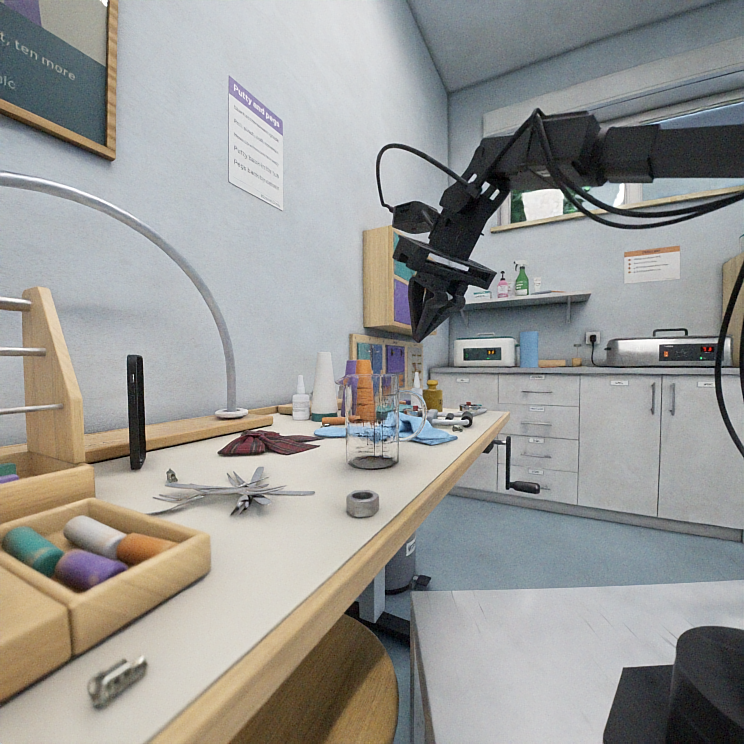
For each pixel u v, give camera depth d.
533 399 2.046
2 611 0.154
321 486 0.413
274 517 0.329
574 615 0.408
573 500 1.960
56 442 0.371
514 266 2.545
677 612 0.405
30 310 0.391
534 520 1.945
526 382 2.062
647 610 0.411
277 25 1.064
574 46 2.279
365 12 1.555
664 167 0.259
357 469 0.480
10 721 0.132
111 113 0.652
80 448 0.360
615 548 1.627
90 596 0.169
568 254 2.374
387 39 1.761
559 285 2.408
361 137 1.538
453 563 1.533
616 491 1.858
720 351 0.314
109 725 0.133
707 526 1.702
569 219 2.358
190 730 0.133
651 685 0.302
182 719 0.137
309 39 1.205
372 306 1.543
